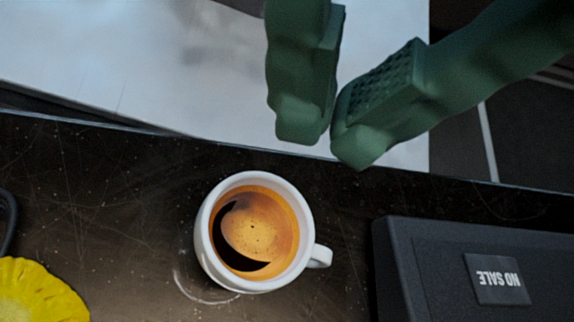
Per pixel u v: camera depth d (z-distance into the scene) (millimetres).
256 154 318
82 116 414
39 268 229
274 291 289
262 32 487
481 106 1792
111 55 412
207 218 230
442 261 303
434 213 360
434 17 1657
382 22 564
